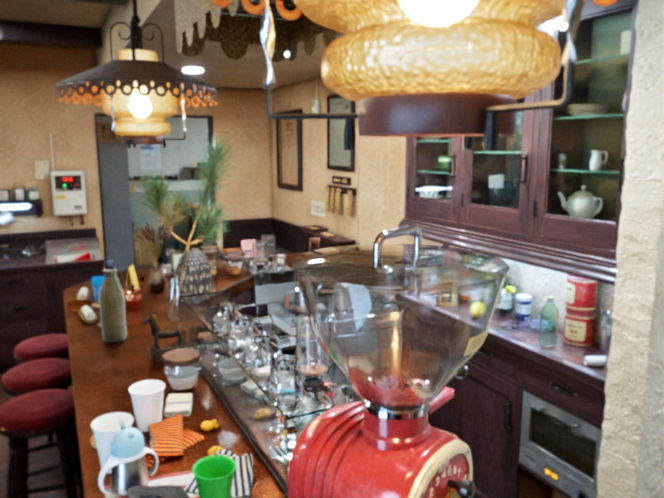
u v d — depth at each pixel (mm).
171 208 2339
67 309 2574
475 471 2673
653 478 1849
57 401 2393
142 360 1957
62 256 4758
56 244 4806
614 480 1878
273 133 5472
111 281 2109
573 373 2066
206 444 1404
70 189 4666
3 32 3923
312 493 698
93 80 1386
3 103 4513
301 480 706
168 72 1485
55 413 2306
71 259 4793
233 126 5356
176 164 8588
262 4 540
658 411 1802
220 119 5292
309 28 2075
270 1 1989
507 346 2363
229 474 1090
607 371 2031
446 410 2828
